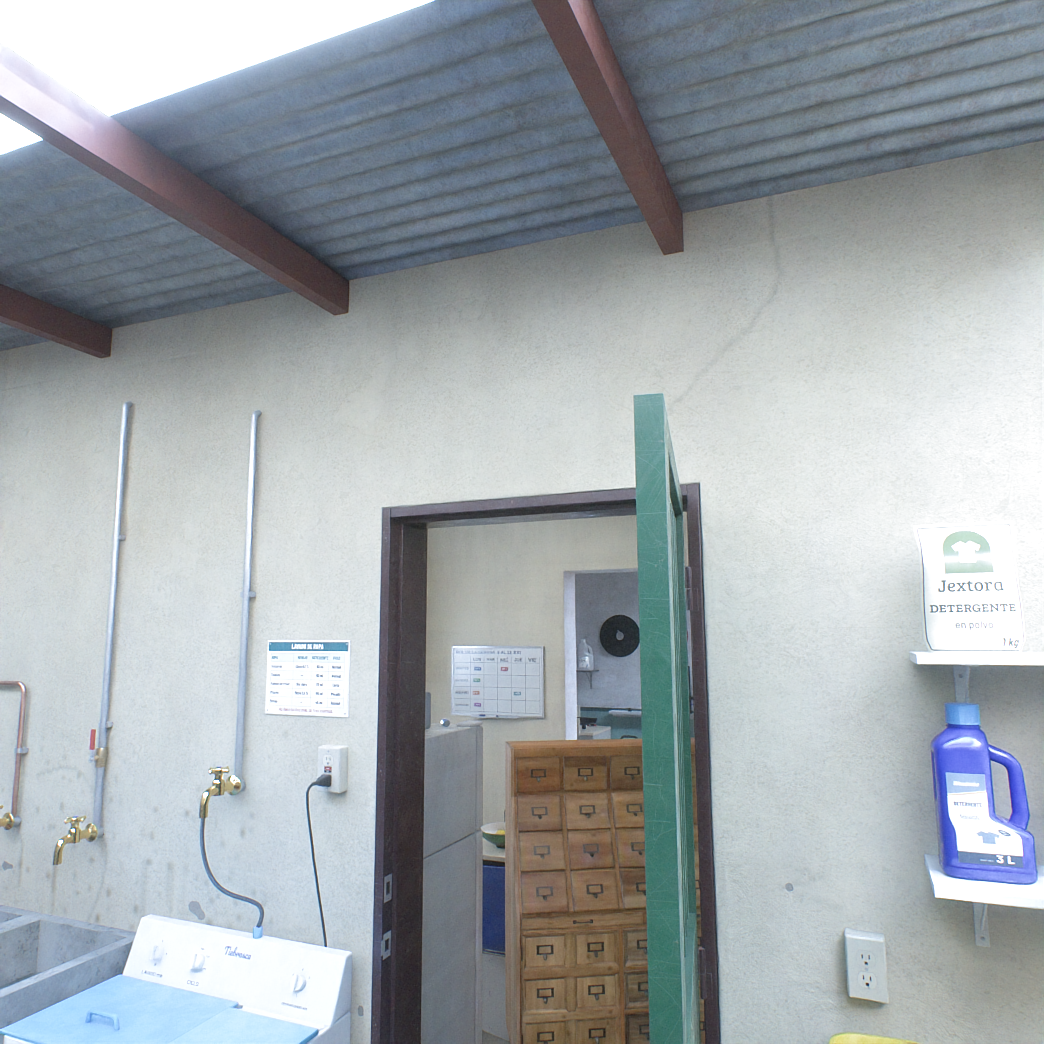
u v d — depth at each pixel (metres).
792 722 1.682
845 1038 1.518
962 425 1.627
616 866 2.732
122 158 1.607
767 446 1.780
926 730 1.580
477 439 2.084
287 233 2.087
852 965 1.545
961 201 1.683
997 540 1.476
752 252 1.851
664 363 1.903
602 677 7.908
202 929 2.160
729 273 1.867
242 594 2.298
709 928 1.692
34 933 2.417
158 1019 1.918
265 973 2.029
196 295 2.453
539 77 1.486
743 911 1.673
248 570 2.308
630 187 1.643
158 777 2.374
